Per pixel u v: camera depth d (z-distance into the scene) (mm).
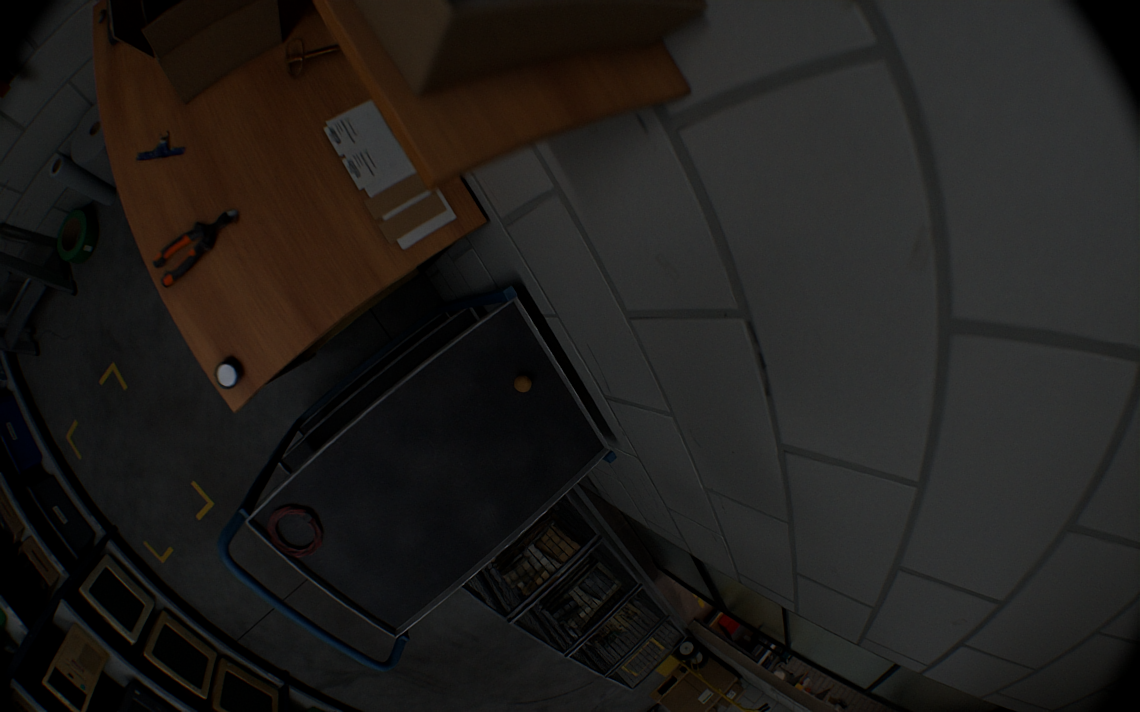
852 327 280
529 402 799
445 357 693
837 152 193
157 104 260
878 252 217
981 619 223
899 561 364
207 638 887
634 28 168
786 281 315
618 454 1058
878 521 372
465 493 749
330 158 508
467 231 669
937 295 188
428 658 1644
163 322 867
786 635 1336
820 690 2323
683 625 2907
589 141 382
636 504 1276
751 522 684
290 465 830
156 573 834
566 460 869
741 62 197
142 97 227
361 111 509
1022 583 152
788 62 170
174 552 911
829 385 343
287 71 408
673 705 2725
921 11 63
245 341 485
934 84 95
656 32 186
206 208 398
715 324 436
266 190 457
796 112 196
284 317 519
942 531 273
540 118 184
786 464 484
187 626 831
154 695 381
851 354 297
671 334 519
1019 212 91
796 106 192
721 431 573
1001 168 88
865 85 138
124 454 774
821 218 243
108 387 715
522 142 183
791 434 441
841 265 254
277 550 531
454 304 1070
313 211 514
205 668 736
